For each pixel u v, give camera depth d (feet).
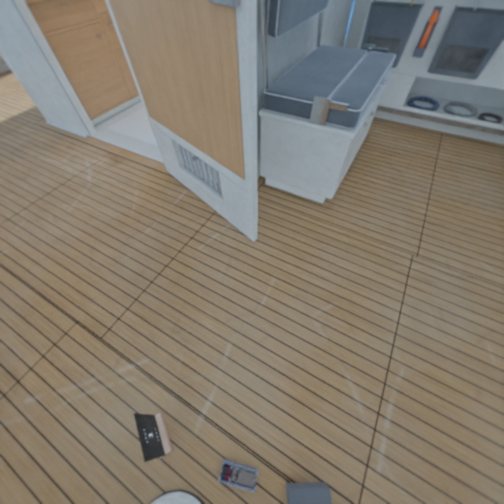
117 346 3.507
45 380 3.265
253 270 4.216
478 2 4.779
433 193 5.271
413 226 4.726
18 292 4.068
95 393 3.160
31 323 3.742
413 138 6.586
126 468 2.716
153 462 2.741
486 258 4.250
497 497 2.513
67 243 4.676
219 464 2.717
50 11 5.506
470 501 2.501
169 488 2.611
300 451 2.767
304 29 5.069
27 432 2.931
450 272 4.101
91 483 2.649
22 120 7.744
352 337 3.505
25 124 7.580
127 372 3.300
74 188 5.659
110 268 4.310
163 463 2.734
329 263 4.265
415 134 6.704
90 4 6.078
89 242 4.678
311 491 2.360
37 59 5.692
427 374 3.200
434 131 6.773
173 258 4.427
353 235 4.628
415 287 3.952
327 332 3.555
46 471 2.716
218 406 3.043
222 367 3.309
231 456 2.756
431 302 3.792
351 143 4.032
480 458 2.696
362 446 2.781
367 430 2.866
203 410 3.022
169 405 3.062
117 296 3.981
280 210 5.072
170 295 3.969
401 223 4.779
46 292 4.056
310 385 3.157
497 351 3.348
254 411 3.003
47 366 3.369
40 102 7.066
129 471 2.700
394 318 3.656
